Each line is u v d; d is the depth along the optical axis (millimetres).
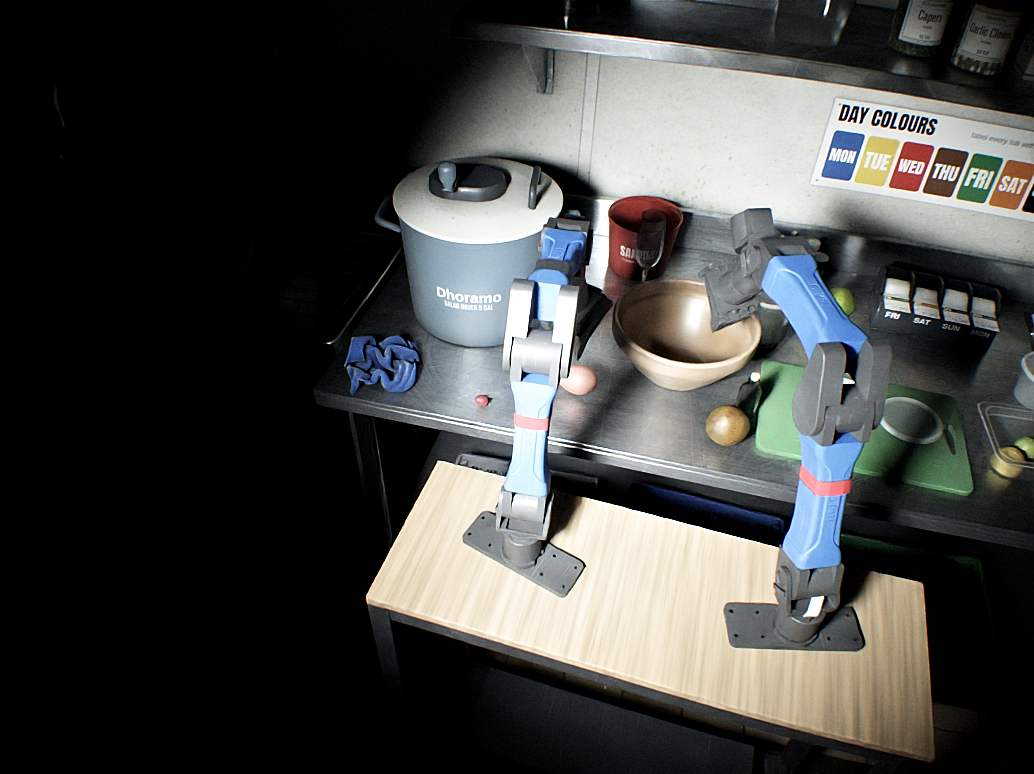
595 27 1317
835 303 944
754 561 1190
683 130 1668
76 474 2388
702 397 1427
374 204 1949
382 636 1192
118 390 1820
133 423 2290
